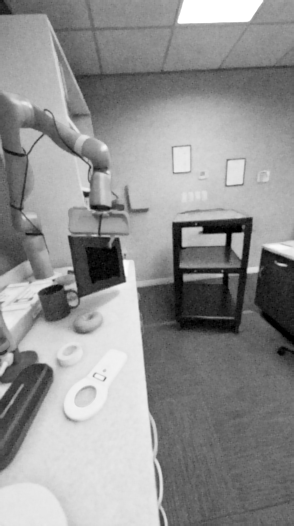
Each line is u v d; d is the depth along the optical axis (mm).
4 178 934
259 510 765
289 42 1670
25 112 598
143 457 269
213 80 1985
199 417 1099
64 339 518
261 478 848
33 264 904
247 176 2369
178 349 1592
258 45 1671
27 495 232
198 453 948
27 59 811
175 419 1100
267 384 1246
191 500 806
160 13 1293
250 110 2118
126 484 245
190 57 1741
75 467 265
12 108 566
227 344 1596
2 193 905
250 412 1100
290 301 1480
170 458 940
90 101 1939
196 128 2124
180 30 1442
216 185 2368
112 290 772
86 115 1643
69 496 240
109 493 239
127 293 736
